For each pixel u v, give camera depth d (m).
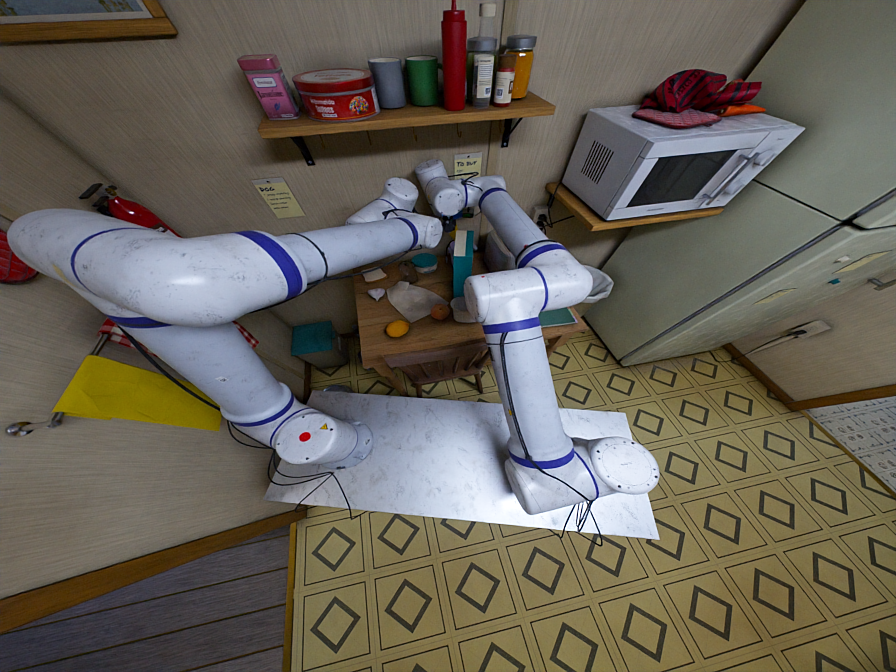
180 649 1.051
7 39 0.543
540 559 1.195
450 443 0.926
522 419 0.608
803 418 1.546
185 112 0.703
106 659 1.039
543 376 0.589
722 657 1.017
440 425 0.963
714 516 1.278
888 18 0.600
